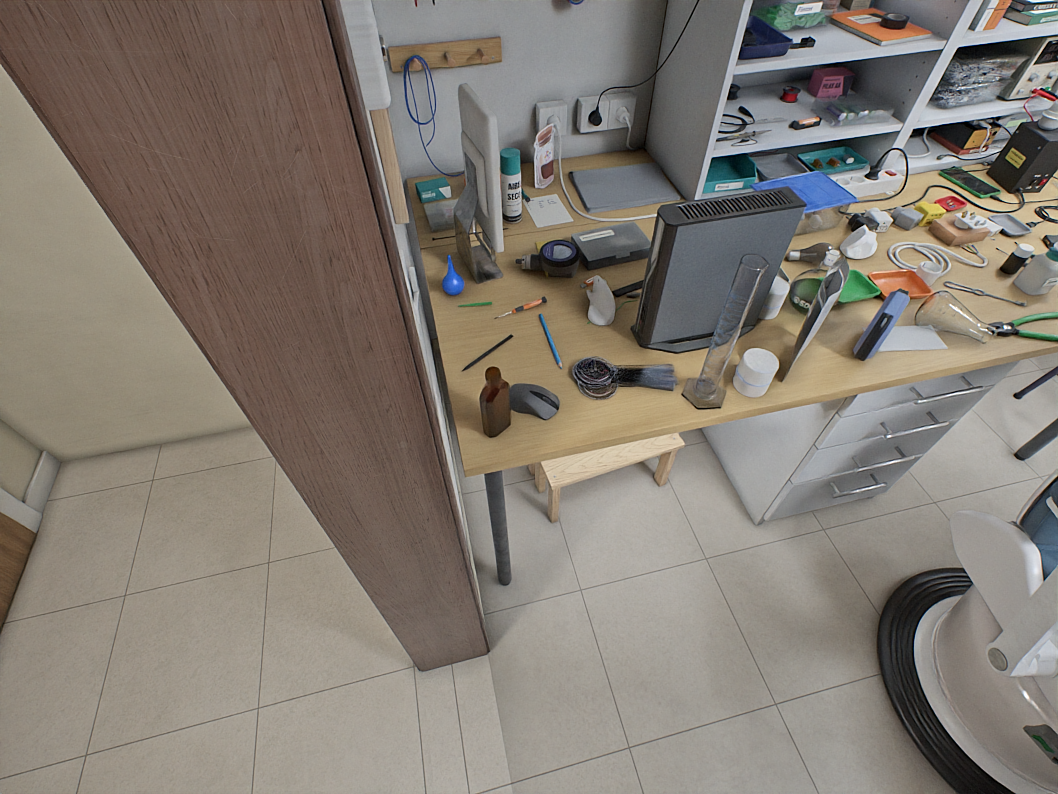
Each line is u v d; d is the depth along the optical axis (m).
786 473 1.491
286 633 1.513
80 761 1.331
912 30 1.345
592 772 1.303
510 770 1.307
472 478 1.827
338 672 1.448
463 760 1.321
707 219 0.938
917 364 1.127
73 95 0.334
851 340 1.174
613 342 1.177
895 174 1.529
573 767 1.310
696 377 1.110
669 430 1.040
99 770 1.319
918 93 1.425
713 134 1.362
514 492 1.791
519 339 1.186
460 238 1.306
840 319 1.217
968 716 1.288
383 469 0.705
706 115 1.365
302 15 0.330
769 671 1.441
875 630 1.506
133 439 1.882
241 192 0.399
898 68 1.467
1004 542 1.107
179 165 0.376
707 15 1.284
